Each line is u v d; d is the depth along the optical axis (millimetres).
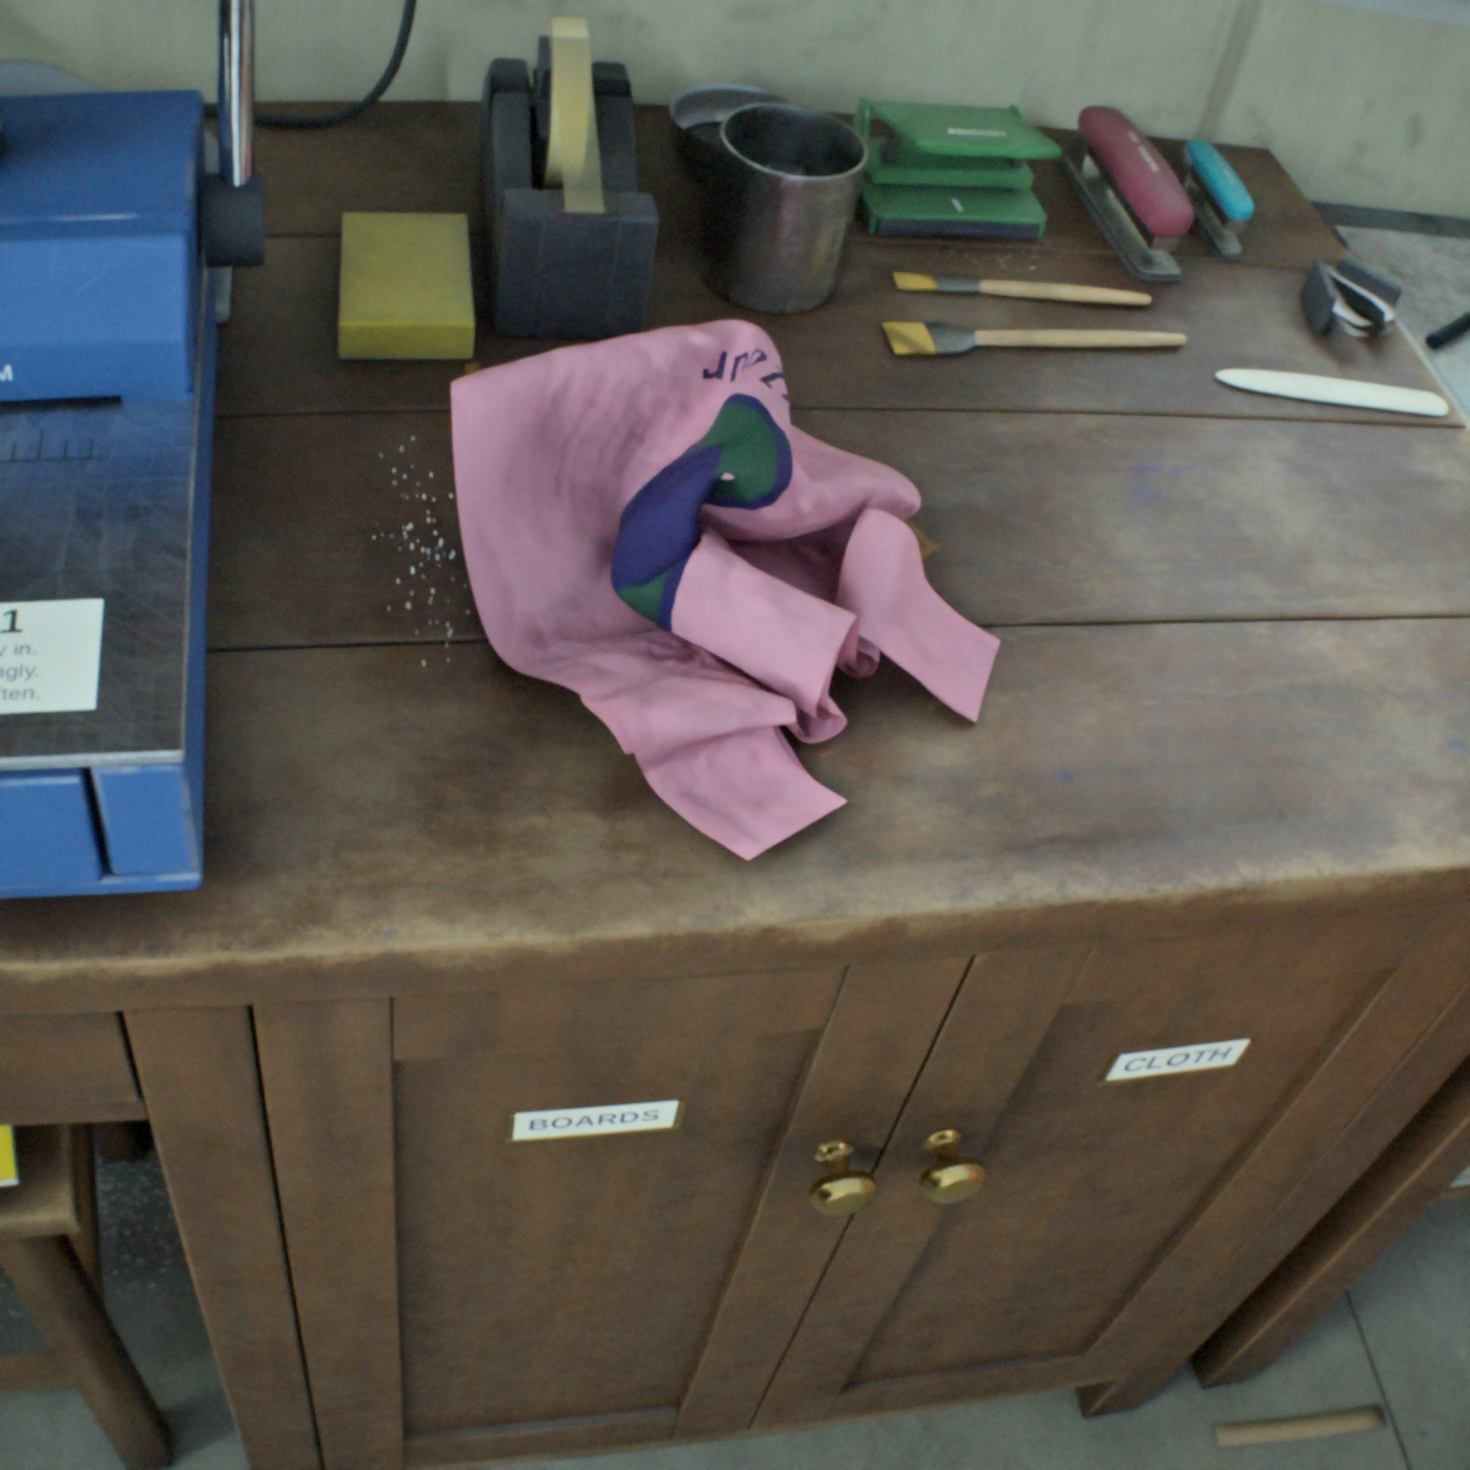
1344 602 819
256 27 940
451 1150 802
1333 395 931
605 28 988
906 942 671
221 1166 762
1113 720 741
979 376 890
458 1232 872
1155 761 729
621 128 881
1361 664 791
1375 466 899
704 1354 1052
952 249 968
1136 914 690
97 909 601
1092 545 815
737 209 858
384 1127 759
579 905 637
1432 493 892
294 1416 1025
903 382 875
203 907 609
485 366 833
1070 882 679
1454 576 848
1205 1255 1094
